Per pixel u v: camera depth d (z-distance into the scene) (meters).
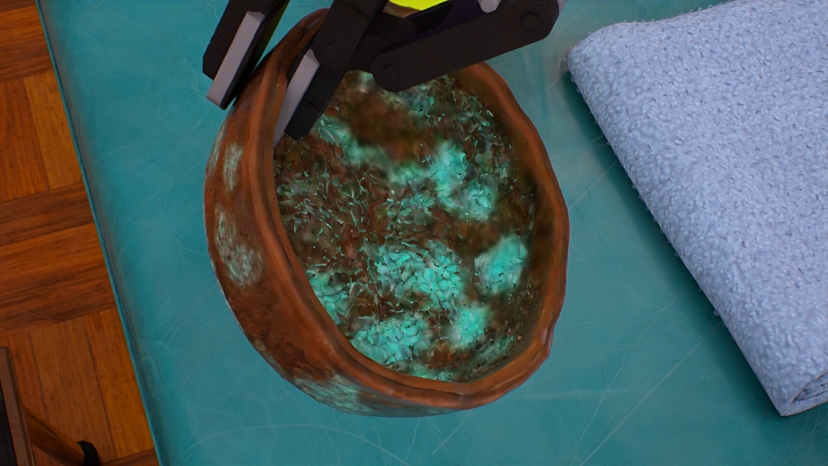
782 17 0.662
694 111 0.620
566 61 0.654
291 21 0.664
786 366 0.543
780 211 0.593
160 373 0.558
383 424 0.542
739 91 0.634
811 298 0.560
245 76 0.419
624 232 0.605
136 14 0.661
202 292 0.572
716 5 0.678
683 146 0.602
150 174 0.606
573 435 0.544
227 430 0.536
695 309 0.584
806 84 0.640
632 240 0.603
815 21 0.662
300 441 0.535
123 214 0.598
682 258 0.590
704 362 0.569
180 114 0.626
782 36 0.655
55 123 1.417
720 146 0.609
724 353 0.572
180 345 0.558
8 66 1.457
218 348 0.557
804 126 0.625
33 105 1.429
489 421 0.545
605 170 0.625
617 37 0.639
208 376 0.549
